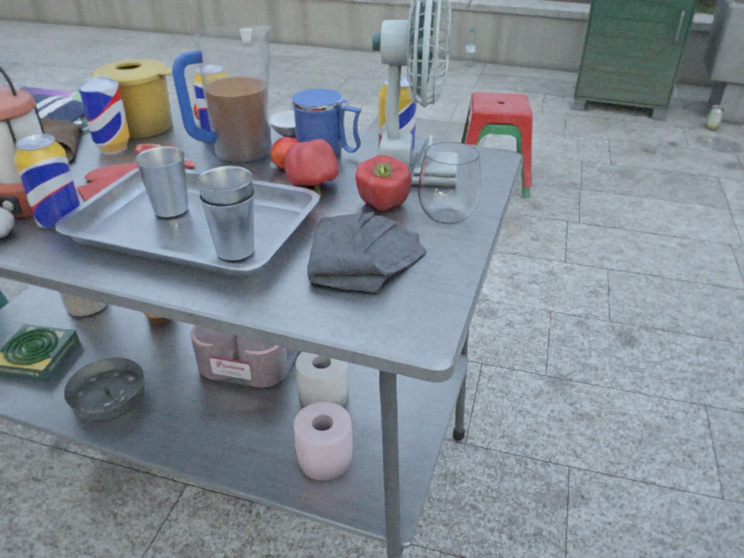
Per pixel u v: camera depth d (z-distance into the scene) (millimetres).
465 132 2691
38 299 1509
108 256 834
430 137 1008
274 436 1165
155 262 822
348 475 1093
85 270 807
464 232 885
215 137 1054
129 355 1346
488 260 832
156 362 1328
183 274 799
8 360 1276
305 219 915
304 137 1061
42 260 826
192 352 1355
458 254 838
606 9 3085
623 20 3087
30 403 1229
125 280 789
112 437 1160
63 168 852
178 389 1263
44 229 892
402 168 908
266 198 947
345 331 708
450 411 1216
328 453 1041
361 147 1128
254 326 719
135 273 801
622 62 3198
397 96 954
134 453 1130
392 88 944
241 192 762
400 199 919
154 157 911
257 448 1141
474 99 2527
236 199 763
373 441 1155
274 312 736
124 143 1107
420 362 667
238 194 760
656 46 3102
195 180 977
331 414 1084
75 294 798
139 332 1409
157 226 897
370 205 950
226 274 789
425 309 741
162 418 1200
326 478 1080
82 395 1244
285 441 1155
